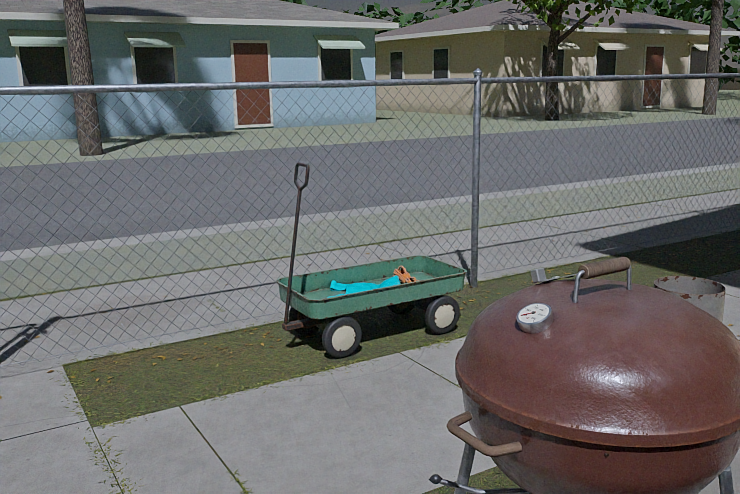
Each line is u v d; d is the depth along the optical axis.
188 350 3.287
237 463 2.314
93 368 3.098
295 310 3.394
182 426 2.566
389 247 5.201
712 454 1.035
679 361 1.025
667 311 1.121
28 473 2.274
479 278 4.374
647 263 4.660
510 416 1.069
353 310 3.141
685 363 1.024
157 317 3.749
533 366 1.061
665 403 0.996
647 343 1.044
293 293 3.185
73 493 2.160
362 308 3.164
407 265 3.730
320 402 2.739
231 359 3.174
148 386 2.908
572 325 1.088
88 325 3.642
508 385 1.082
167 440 2.469
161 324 3.640
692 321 1.105
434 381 2.911
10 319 3.752
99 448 2.422
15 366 3.131
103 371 3.065
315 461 2.319
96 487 2.190
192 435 2.500
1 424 2.603
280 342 3.369
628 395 0.999
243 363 3.127
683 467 1.021
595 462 1.022
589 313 1.114
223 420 2.607
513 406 1.069
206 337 3.449
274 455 2.360
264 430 2.528
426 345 3.298
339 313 3.107
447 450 2.374
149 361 3.166
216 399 2.778
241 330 3.537
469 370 1.173
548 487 1.092
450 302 3.419
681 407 0.999
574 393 1.019
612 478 1.025
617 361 1.023
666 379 1.005
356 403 2.726
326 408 2.689
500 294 4.050
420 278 3.657
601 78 4.409
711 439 1.007
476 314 3.720
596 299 1.167
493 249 5.094
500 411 1.083
